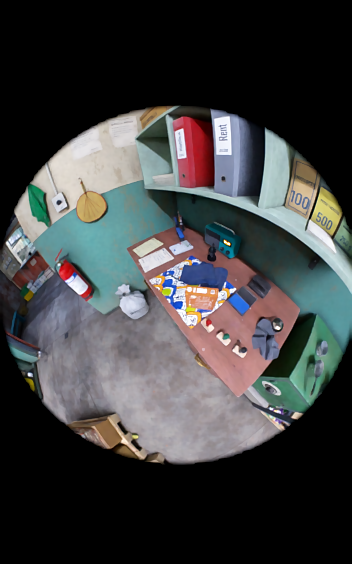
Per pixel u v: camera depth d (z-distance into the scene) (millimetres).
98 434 273
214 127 118
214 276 591
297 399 172
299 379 201
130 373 971
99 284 1080
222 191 285
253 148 154
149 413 696
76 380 837
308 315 412
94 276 989
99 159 380
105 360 1048
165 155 509
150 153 456
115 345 1163
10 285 1107
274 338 406
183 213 1010
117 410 685
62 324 1334
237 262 708
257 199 283
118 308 1459
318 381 142
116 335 1237
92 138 213
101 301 1227
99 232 775
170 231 1007
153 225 1035
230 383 337
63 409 474
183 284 645
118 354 1098
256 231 537
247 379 332
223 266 697
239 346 424
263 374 411
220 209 658
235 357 399
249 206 239
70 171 314
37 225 372
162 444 434
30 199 206
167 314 1359
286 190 222
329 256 109
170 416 676
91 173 426
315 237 140
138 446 384
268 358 351
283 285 534
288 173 160
